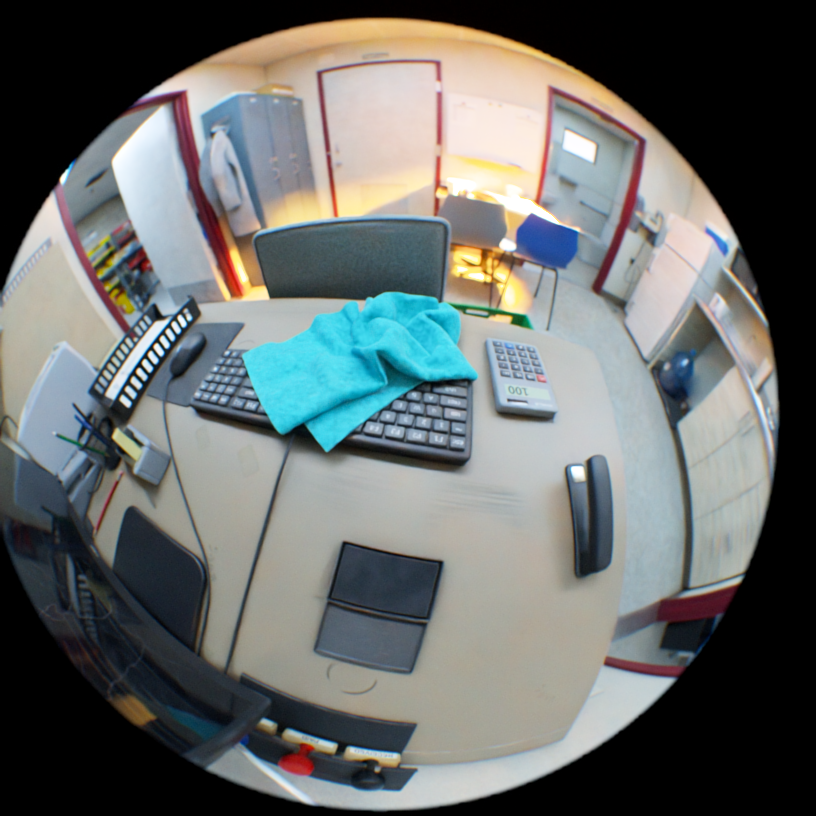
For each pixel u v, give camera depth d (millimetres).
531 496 269
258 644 184
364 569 229
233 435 331
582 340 1466
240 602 212
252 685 143
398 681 163
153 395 383
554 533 240
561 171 1647
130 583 184
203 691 58
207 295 1846
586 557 200
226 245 1456
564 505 257
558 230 896
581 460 285
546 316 1596
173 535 249
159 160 547
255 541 255
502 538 247
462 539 251
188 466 306
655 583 538
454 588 223
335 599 217
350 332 381
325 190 1790
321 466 304
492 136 973
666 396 1128
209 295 1843
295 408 301
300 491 288
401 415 309
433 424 306
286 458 297
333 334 391
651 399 1168
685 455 794
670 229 542
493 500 272
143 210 924
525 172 1182
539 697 114
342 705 142
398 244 421
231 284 1760
